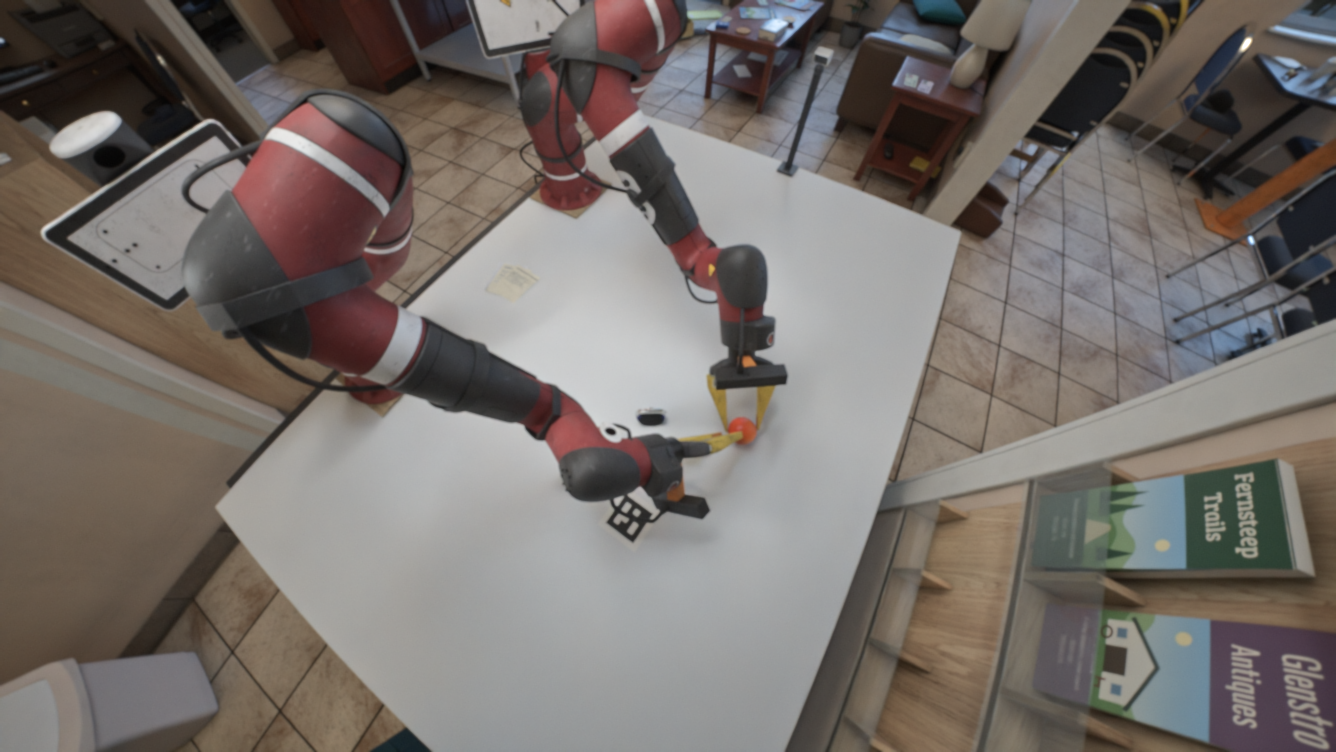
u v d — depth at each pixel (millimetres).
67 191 720
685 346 906
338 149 270
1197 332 1694
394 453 785
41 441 731
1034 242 2102
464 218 2157
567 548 705
